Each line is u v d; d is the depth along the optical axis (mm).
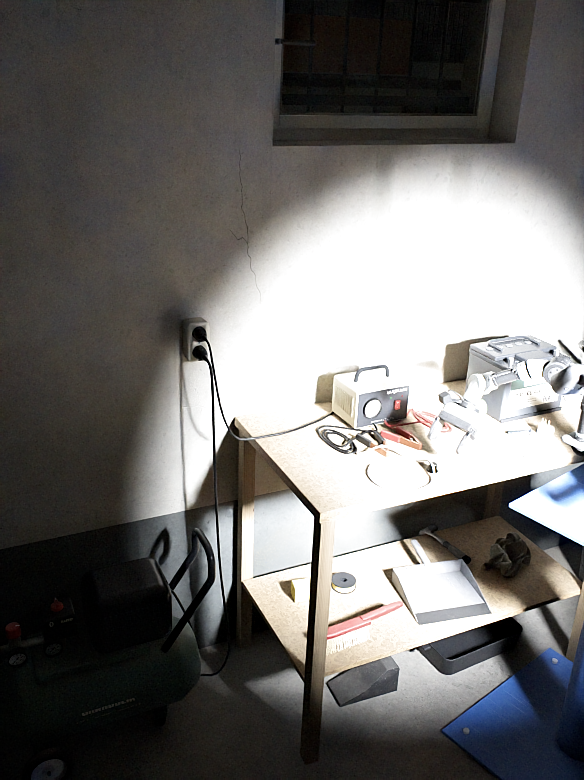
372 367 2219
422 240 2312
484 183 2329
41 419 2016
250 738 2233
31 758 2004
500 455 2103
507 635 2661
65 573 2226
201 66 1847
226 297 2109
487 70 2310
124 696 2063
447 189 2280
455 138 2377
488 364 2296
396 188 2205
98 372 2034
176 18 1783
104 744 2195
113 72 1770
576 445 1548
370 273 2278
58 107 1749
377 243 2249
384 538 2730
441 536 2720
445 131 2352
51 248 1861
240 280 2107
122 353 2042
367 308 2322
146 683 2085
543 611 2799
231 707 2336
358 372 2203
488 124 2408
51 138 1767
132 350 2051
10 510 2078
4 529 2092
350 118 2181
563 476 2084
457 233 2357
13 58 1674
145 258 1970
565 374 1542
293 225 2112
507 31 2284
